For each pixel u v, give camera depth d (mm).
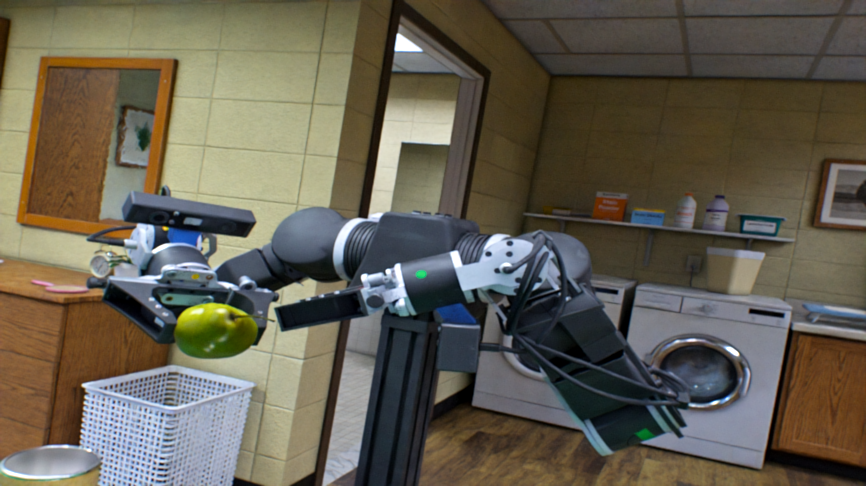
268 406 2250
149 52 2483
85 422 2056
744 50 3429
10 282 2130
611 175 4231
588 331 573
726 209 3813
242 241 2310
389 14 2344
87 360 2094
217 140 2360
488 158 3553
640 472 3026
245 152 2316
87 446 2150
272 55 2285
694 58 3671
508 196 4004
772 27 3041
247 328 578
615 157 4226
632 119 4196
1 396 2068
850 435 3202
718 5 2841
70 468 717
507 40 3505
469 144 3304
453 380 3641
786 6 2768
